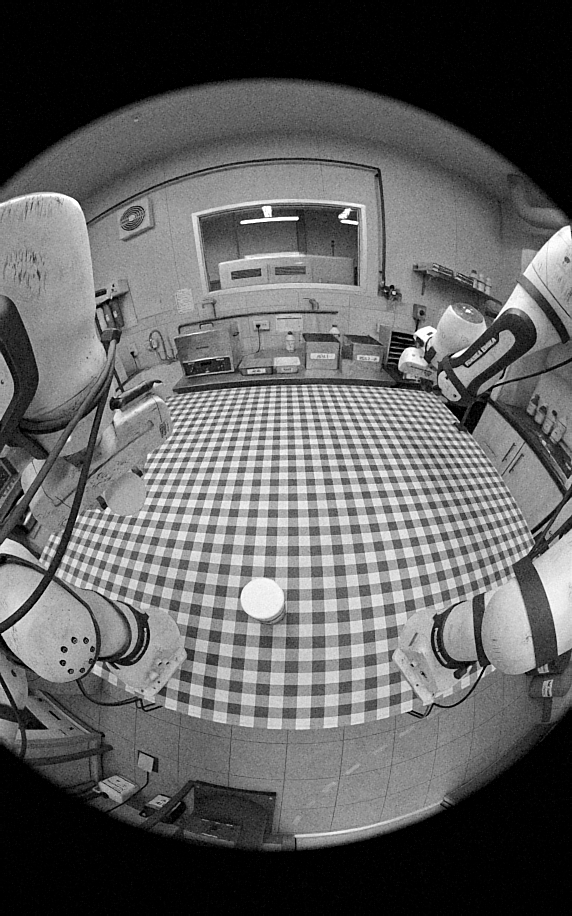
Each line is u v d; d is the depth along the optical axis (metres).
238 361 1.377
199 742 0.462
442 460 0.650
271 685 0.277
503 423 0.888
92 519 0.577
